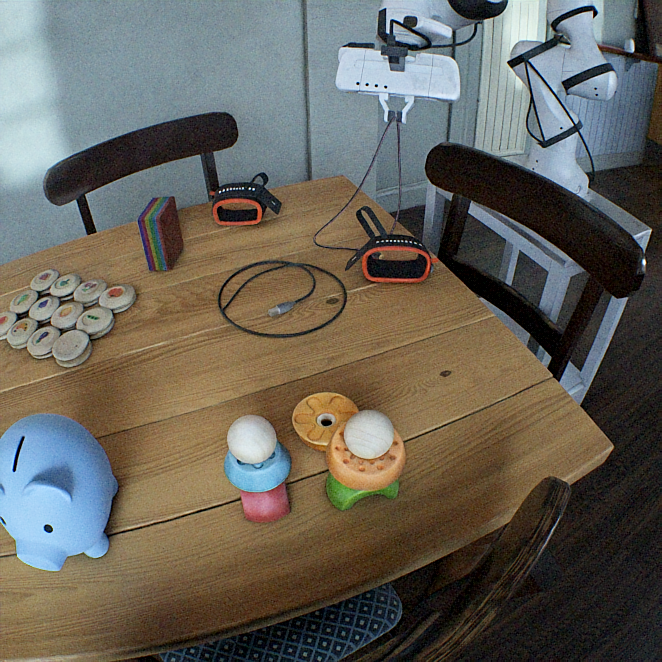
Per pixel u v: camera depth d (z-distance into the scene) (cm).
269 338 71.2
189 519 49.2
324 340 70.7
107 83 137.8
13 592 39.2
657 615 91.6
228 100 163.6
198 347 70.0
